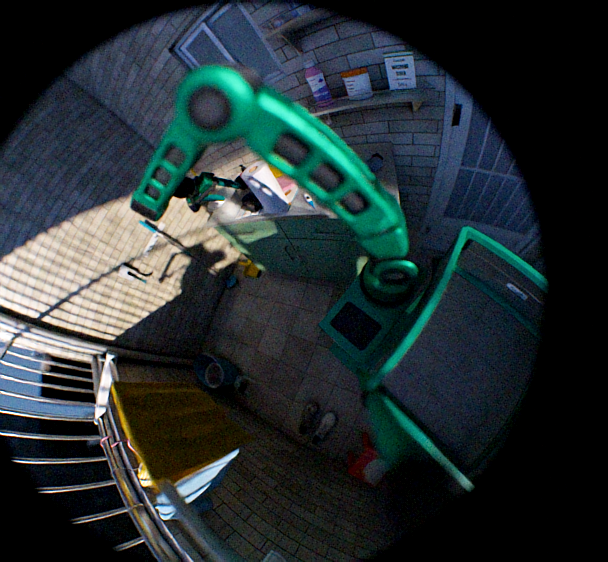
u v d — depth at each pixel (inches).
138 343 51.50
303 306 55.90
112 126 27.01
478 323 8.69
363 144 22.22
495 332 7.08
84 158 25.38
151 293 53.14
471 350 8.50
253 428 40.77
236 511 13.49
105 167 31.04
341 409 37.25
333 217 23.83
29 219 19.05
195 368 59.52
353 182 7.10
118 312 44.74
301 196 28.28
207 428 12.47
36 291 23.91
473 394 6.86
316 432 35.61
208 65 3.16
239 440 12.40
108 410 23.30
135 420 9.39
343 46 7.51
